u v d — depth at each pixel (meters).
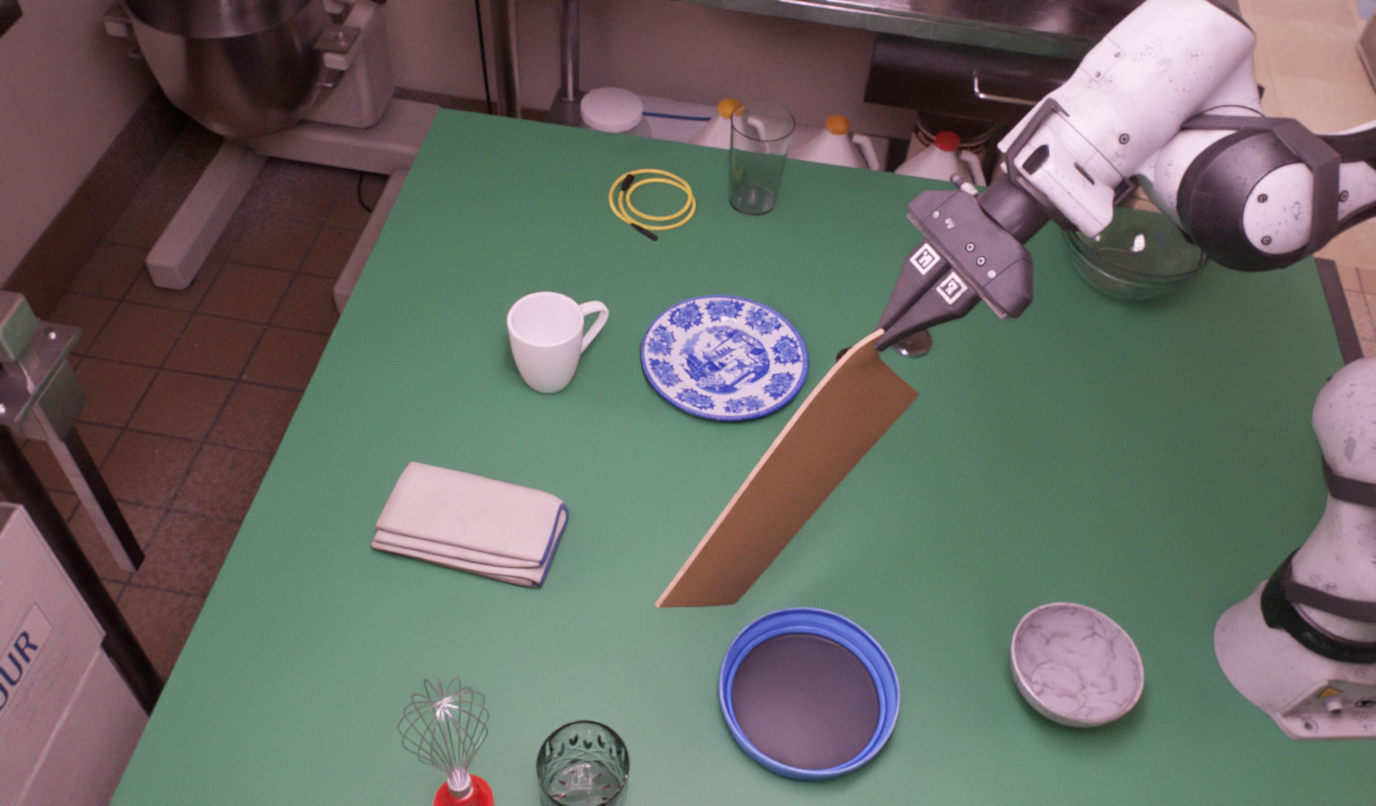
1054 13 1.768
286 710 1.160
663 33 2.554
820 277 1.602
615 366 1.475
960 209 0.926
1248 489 1.414
